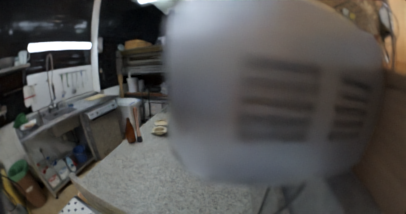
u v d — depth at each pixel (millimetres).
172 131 154
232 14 104
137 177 554
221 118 138
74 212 269
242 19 103
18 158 528
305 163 134
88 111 1445
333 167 126
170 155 744
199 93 134
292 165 139
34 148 843
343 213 63
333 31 79
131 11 2487
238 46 113
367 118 88
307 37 92
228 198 458
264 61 114
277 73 112
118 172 564
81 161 1375
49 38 953
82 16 1421
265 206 292
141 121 2876
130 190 471
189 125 147
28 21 484
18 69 500
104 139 1691
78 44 1480
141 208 394
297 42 97
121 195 435
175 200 452
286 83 115
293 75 109
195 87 133
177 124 150
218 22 109
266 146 138
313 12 80
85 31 1607
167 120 1231
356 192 77
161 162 680
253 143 140
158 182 541
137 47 2407
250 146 141
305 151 129
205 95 133
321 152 125
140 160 679
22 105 691
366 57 68
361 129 96
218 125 141
